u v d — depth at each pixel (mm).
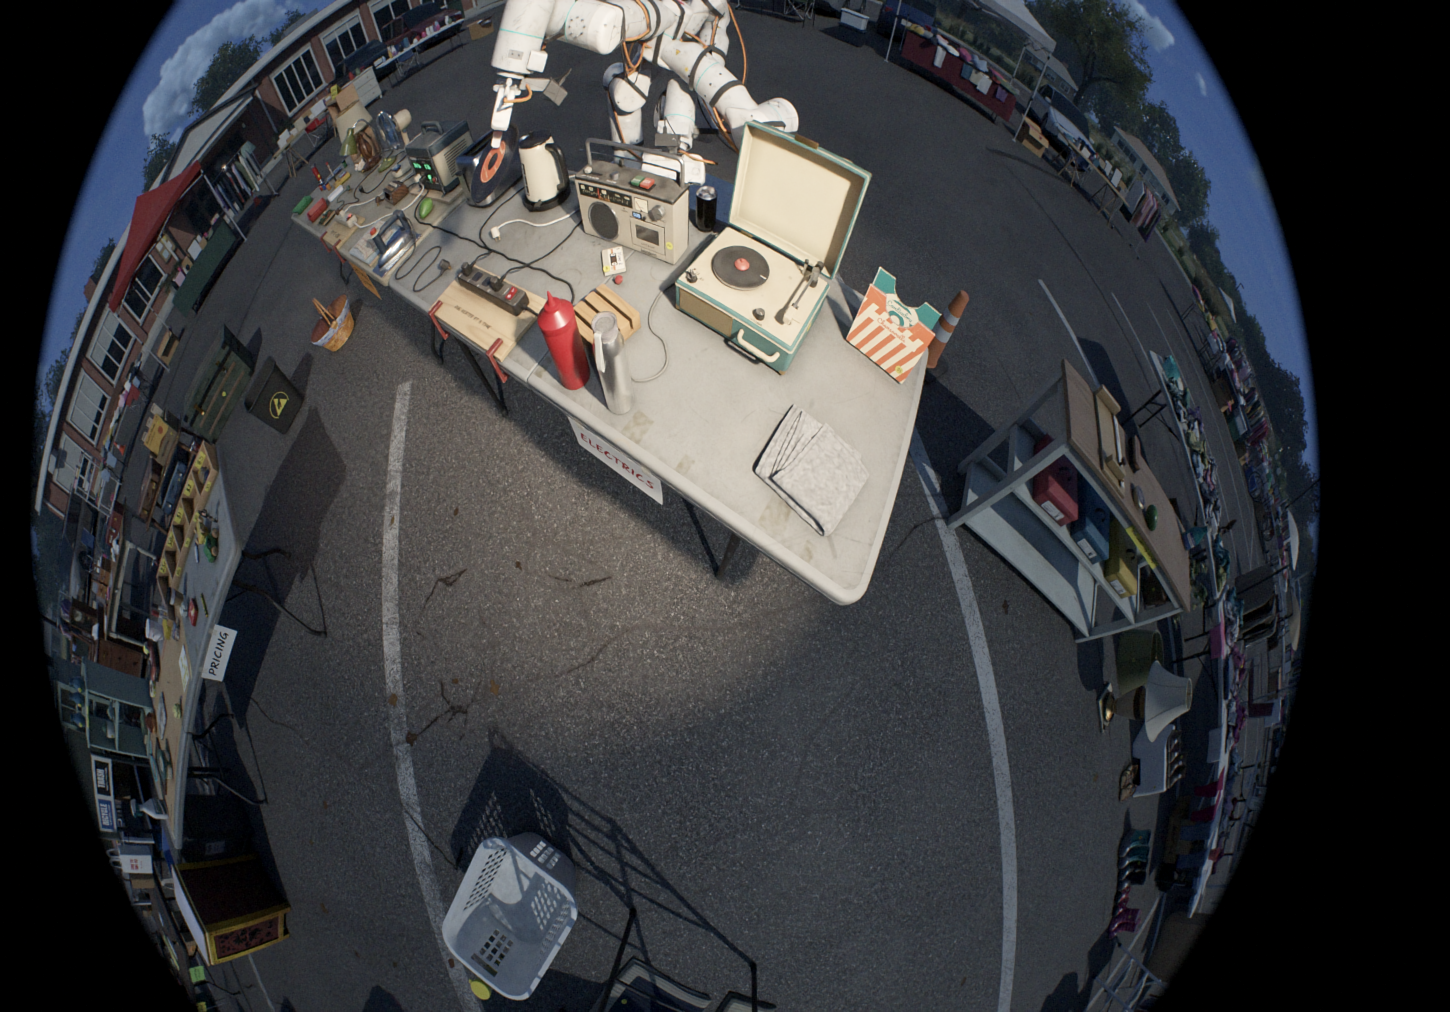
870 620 1381
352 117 1215
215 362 1572
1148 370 2024
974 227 2388
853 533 744
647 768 1223
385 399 1789
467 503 1571
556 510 1556
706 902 1035
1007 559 1327
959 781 1116
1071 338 2004
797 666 1336
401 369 1856
